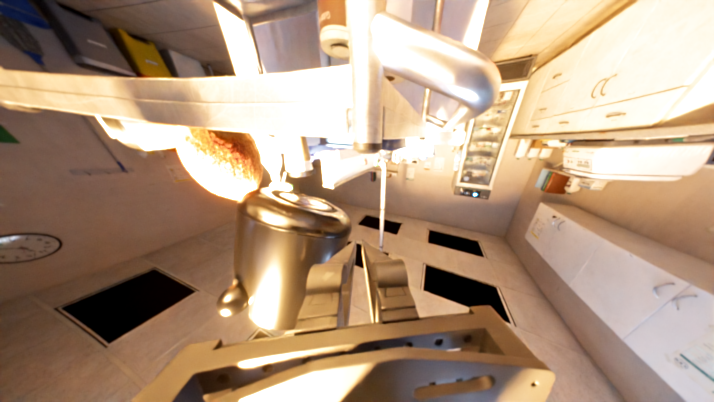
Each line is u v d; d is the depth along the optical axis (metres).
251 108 0.145
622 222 1.650
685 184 1.386
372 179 4.167
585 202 1.991
